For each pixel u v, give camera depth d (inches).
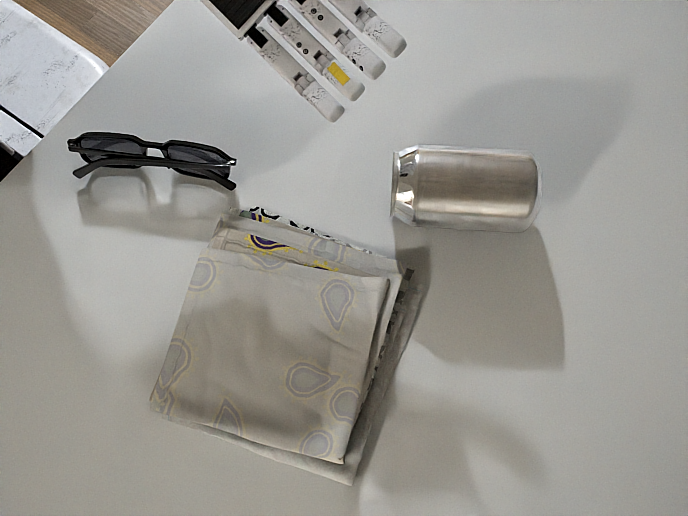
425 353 19.91
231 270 20.26
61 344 20.24
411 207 19.02
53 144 22.13
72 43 40.06
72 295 20.66
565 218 21.00
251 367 19.41
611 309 20.15
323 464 18.77
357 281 20.08
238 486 18.97
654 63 22.46
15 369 20.06
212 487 18.98
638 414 19.27
